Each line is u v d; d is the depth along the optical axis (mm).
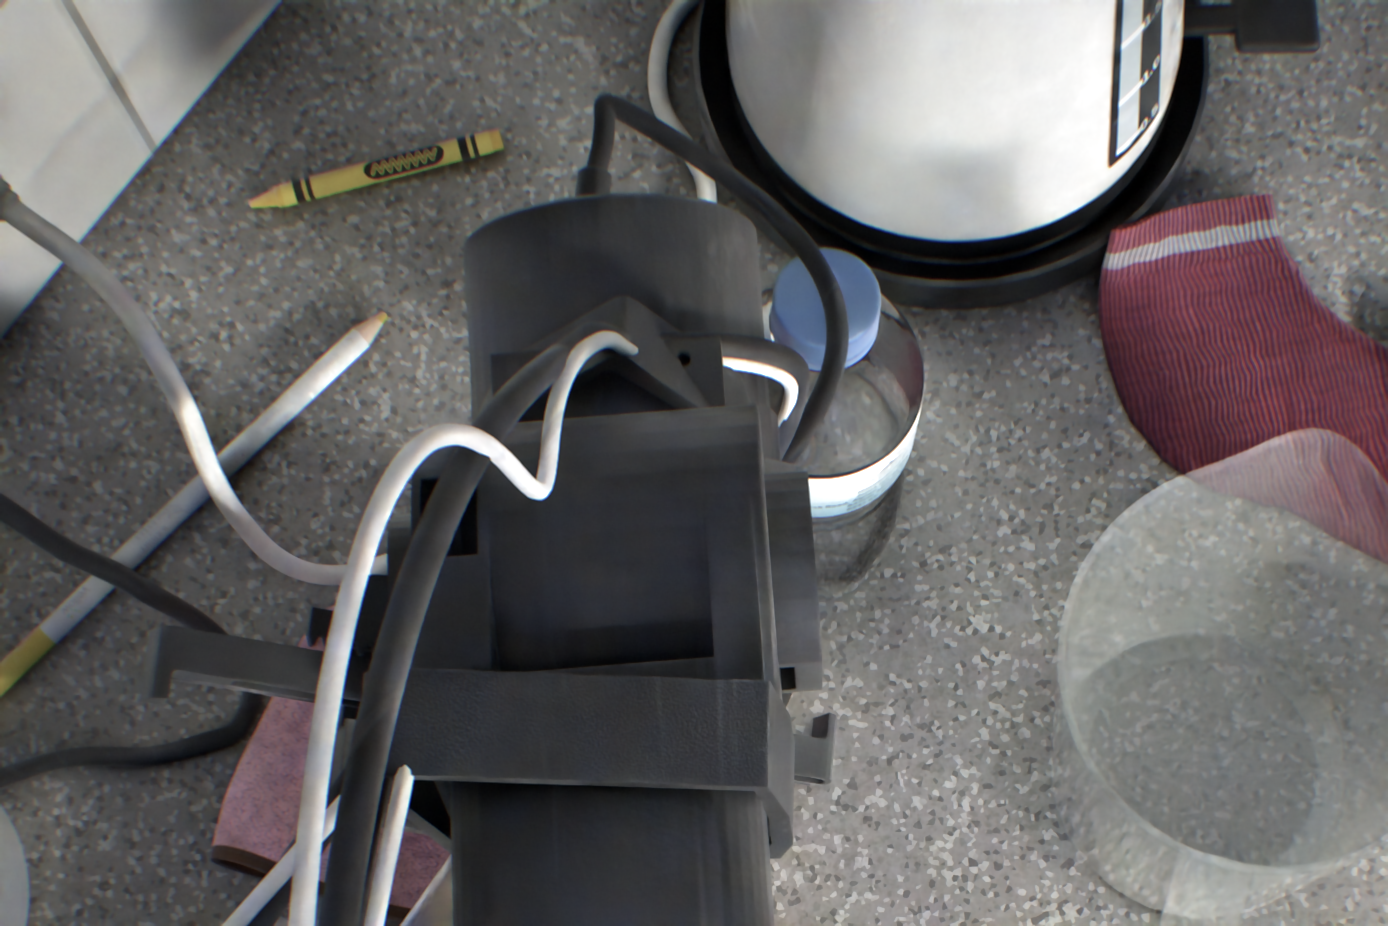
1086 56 762
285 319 883
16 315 881
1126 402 874
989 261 871
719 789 415
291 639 862
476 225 889
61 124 829
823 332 663
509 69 900
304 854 295
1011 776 853
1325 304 882
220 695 859
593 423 445
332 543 868
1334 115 895
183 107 892
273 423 868
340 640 304
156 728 857
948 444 874
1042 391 877
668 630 430
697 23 878
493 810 416
